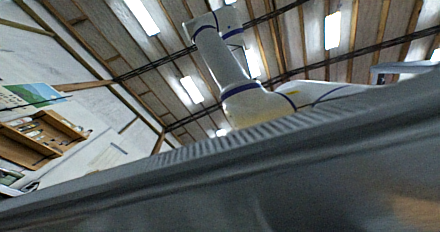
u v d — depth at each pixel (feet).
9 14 6.056
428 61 7.712
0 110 3.750
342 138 0.525
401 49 12.186
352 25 11.670
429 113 0.470
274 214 1.151
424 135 0.429
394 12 10.772
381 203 1.049
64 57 7.520
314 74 15.043
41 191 0.926
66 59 7.563
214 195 0.917
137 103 12.037
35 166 3.795
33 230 1.294
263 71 14.857
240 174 0.547
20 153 3.677
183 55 11.618
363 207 1.091
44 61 6.221
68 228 1.277
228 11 1.659
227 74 1.383
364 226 1.401
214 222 1.246
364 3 10.777
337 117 0.478
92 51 9.692
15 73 4.675
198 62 12.660
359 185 0.868
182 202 0.975
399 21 11.058
